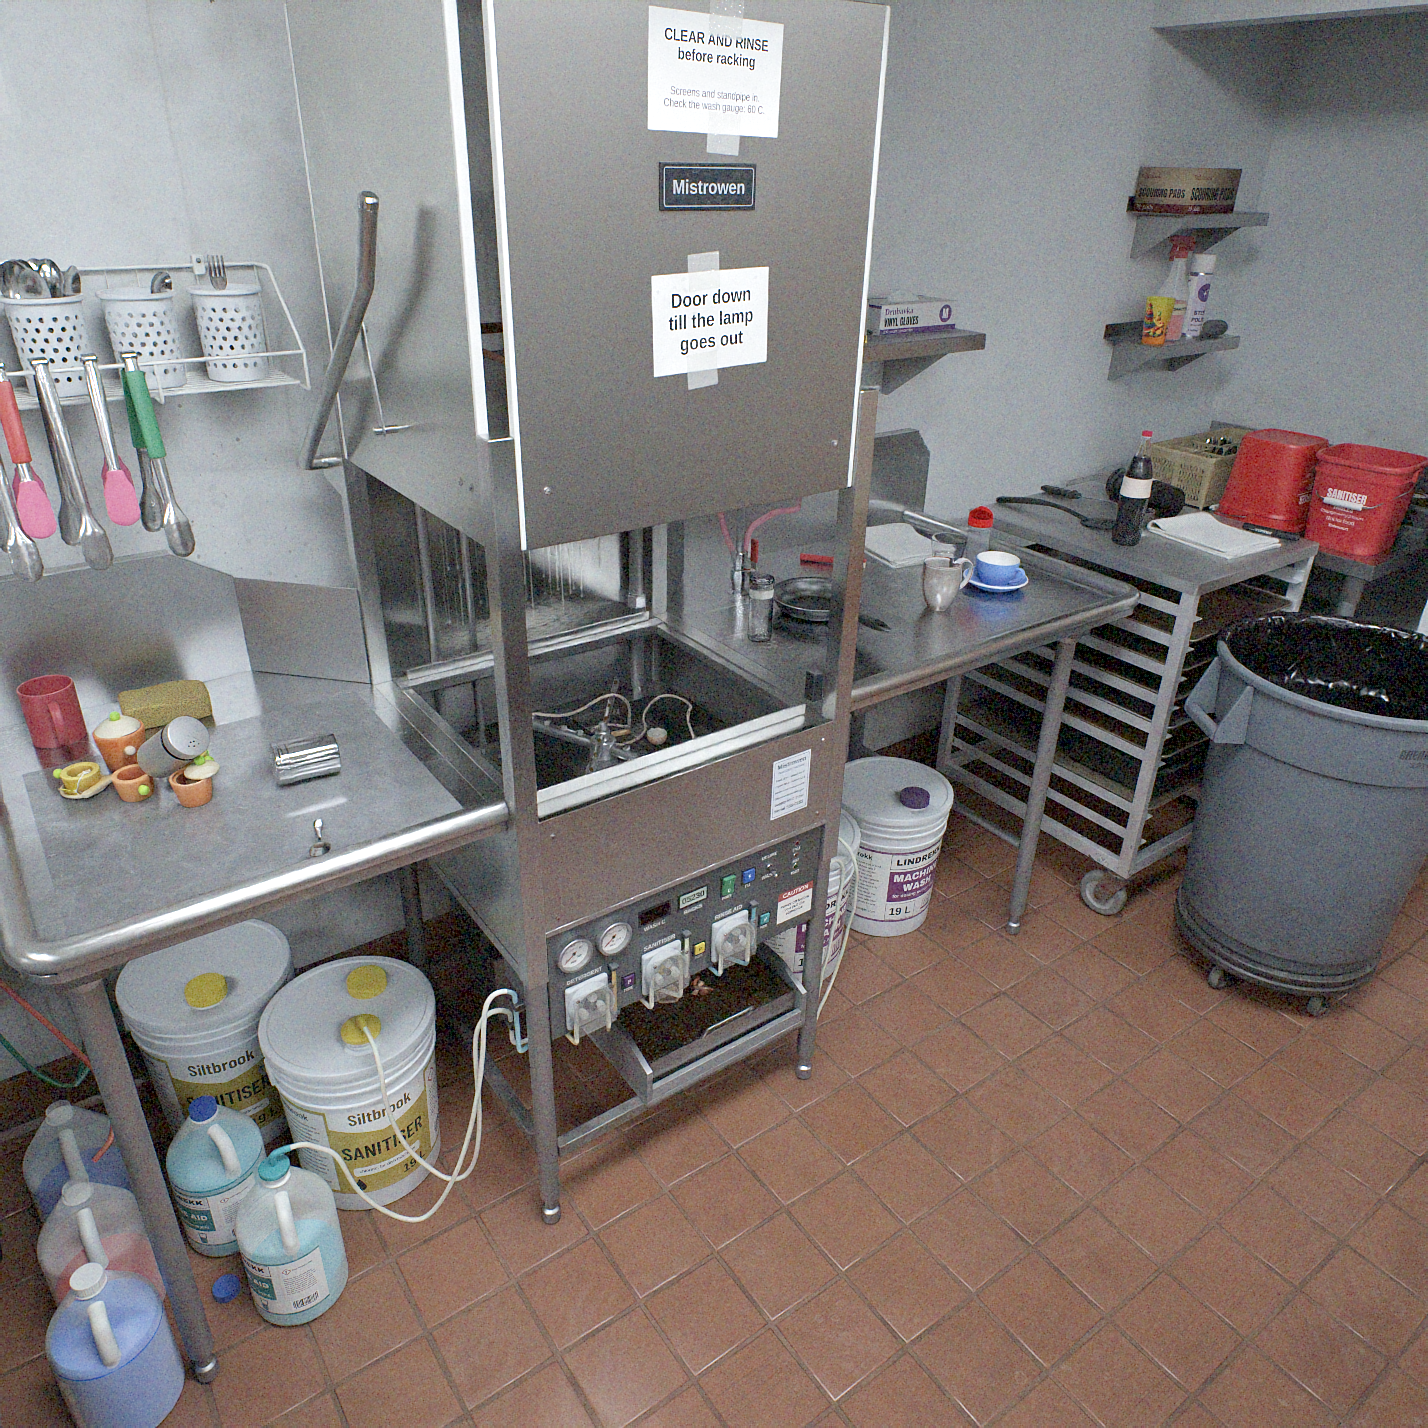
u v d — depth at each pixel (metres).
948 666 2.060
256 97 1.723
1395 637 2.452
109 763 1.677
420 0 1.171
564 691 2.278
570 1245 1.947
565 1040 2.396
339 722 1.853
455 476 1.430
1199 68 3.013
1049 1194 2.061
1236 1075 2.340
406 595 1.990
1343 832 2.210
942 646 2.197
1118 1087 2.303
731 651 2.156
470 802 1.635
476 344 1.289
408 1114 1.948
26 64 1.543
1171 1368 1.767
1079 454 3.372
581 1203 2.024
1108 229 3.047
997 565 2.448
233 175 1.746
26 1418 1.664
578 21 1.183
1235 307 3.558
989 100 2.613
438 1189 2.047
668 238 1.349
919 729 3.432
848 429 1.653
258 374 1.758
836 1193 2.054
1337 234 3.255
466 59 1.885
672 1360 1.763
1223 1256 1.950
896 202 2.565
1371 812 2.173
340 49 1.384
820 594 2.423
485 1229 1.973
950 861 3.038
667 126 1.290
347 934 2.444
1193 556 2.506
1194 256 3.196
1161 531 2.636
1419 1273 1.927
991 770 3.498
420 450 1.511
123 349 1.644
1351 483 2.671
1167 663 2.457
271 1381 1.721
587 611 2.245
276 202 1.797
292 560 2.043
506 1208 2.011
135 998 1.968
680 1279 1.890
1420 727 2.041
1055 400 3.201
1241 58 3.102
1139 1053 2.393
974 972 2.625
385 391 1.565
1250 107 3.212
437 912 2.572
